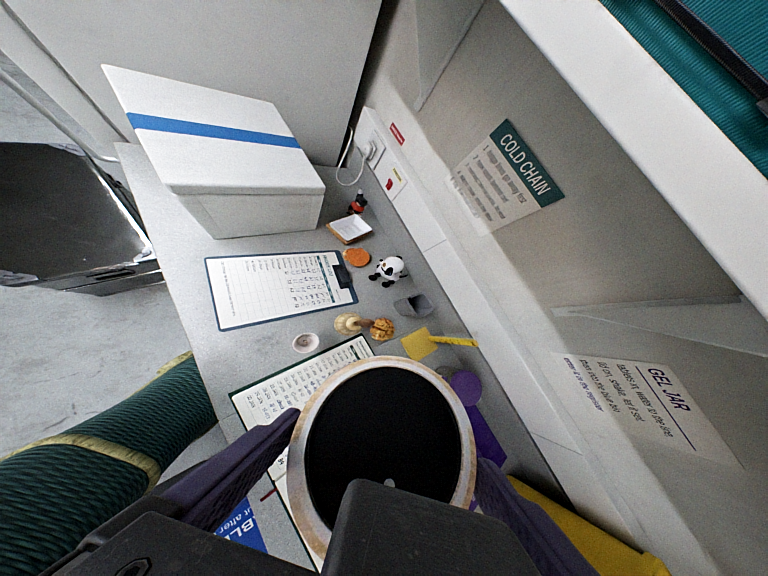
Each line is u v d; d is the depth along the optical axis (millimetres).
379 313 539
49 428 727
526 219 336
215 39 335
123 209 805
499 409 538
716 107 87
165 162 265
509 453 557
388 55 430
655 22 91
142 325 934
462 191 407
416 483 85
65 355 804
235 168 308
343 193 648
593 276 294
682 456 289
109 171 1102
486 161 350
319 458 83
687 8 83
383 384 110
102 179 811
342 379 106
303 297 460
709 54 83
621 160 235
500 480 82
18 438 694
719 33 80
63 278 678
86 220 742
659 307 246
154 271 892
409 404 106
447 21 291
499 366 454
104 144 435
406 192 486
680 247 224
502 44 280
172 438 493
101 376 825
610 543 350
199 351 348
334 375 107
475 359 540
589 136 247
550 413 393
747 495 253
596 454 390
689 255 222
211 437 898
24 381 741
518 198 331
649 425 304
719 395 241
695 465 281
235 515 552
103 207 779
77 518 287
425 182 477
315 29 359
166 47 327
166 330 964
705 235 90
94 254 718
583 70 100
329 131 569
